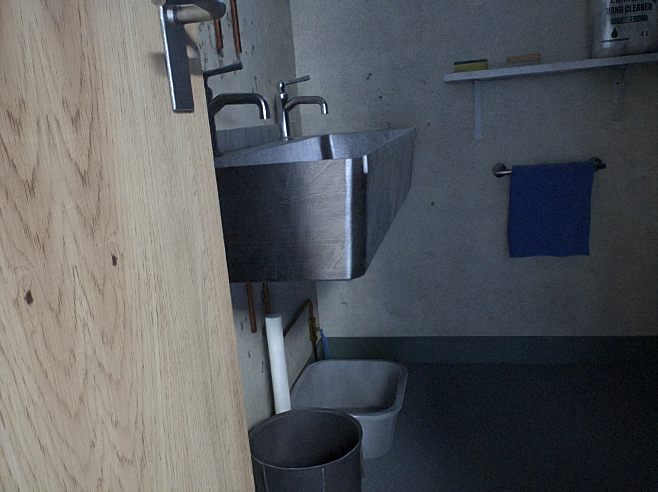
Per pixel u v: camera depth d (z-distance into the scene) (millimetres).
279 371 1450
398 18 1932
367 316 2188
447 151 1995
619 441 1580
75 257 442
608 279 1980
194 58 638
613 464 1486
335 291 2191
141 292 526
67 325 431
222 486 673
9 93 385
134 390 511
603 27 1675
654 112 1839
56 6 430
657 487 1386
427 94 1967
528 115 1917
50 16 424
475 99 1859
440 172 2015
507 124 1936
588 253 1885
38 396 401
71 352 435
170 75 580
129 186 513
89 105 463
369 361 1860
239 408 726
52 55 425
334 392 1890
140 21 538
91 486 452
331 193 873
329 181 868
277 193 890
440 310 2125
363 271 925
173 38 585
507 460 1541
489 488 1436
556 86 1880
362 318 2193
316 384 1862
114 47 498
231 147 1395
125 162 508
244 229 920
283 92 1668
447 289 2102
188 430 601
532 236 1912
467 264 2067
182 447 588
